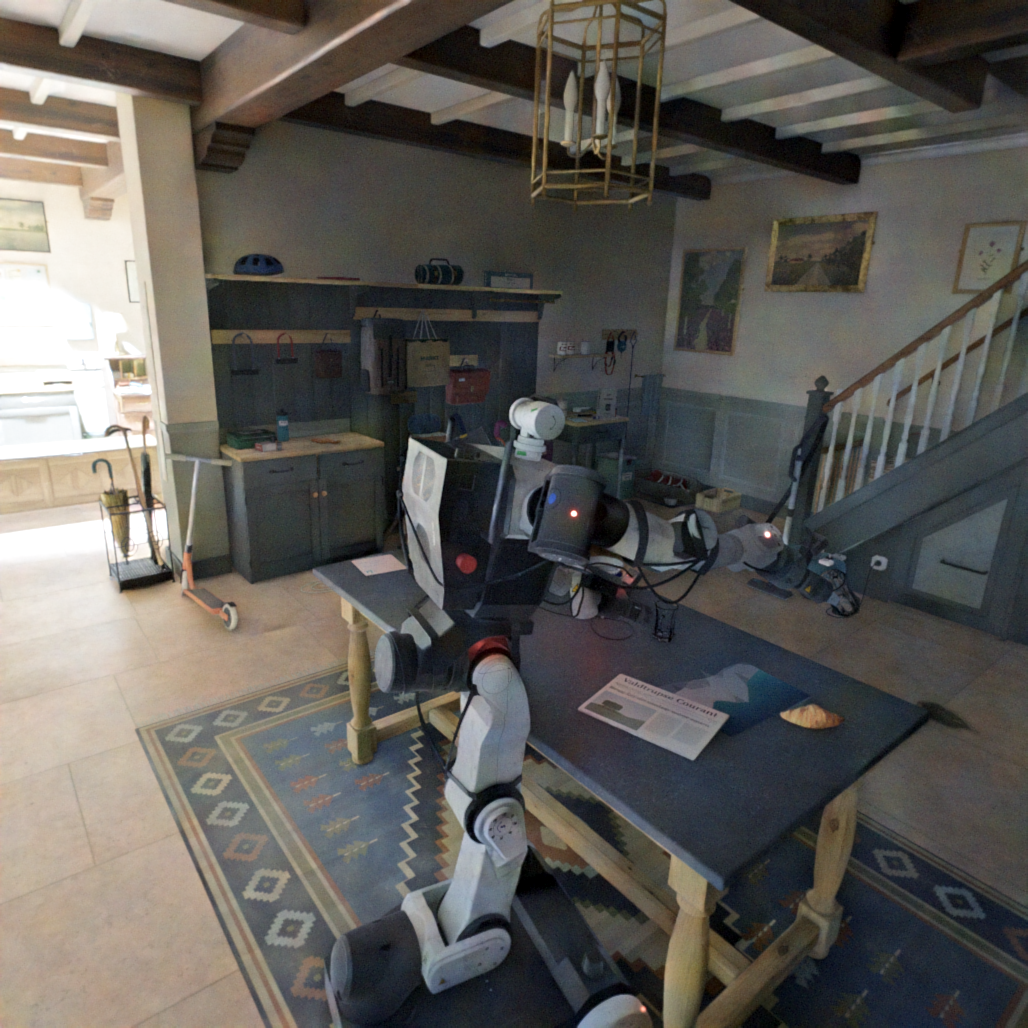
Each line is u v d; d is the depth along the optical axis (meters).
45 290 6.590
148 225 3.621
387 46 2.321
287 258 4.221
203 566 4.226
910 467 3.991
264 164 4.009
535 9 2.614
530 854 1.870
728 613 4.000
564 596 2.242
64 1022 1.641
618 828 2.312
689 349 6.340
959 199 4.520
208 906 1.969
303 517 4.266
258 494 4.044
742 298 5.865
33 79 3.757
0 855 2.119
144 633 3.533
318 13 2.374
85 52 3.098
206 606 3.656
